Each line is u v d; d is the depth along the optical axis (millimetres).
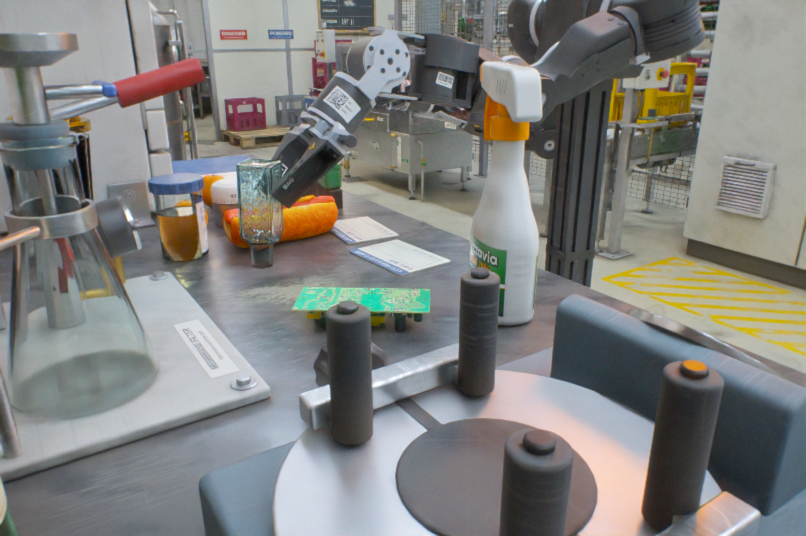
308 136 716
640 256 3452
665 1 783
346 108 675
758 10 2874
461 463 255
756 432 253
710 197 3250
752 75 2953
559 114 1037
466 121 1187
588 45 790
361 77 698
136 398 432
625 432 276
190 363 478
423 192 4623
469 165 4894
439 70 721
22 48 345
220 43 7276
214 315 586
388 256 734
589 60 791
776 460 248
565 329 333
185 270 701
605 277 3150
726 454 267
